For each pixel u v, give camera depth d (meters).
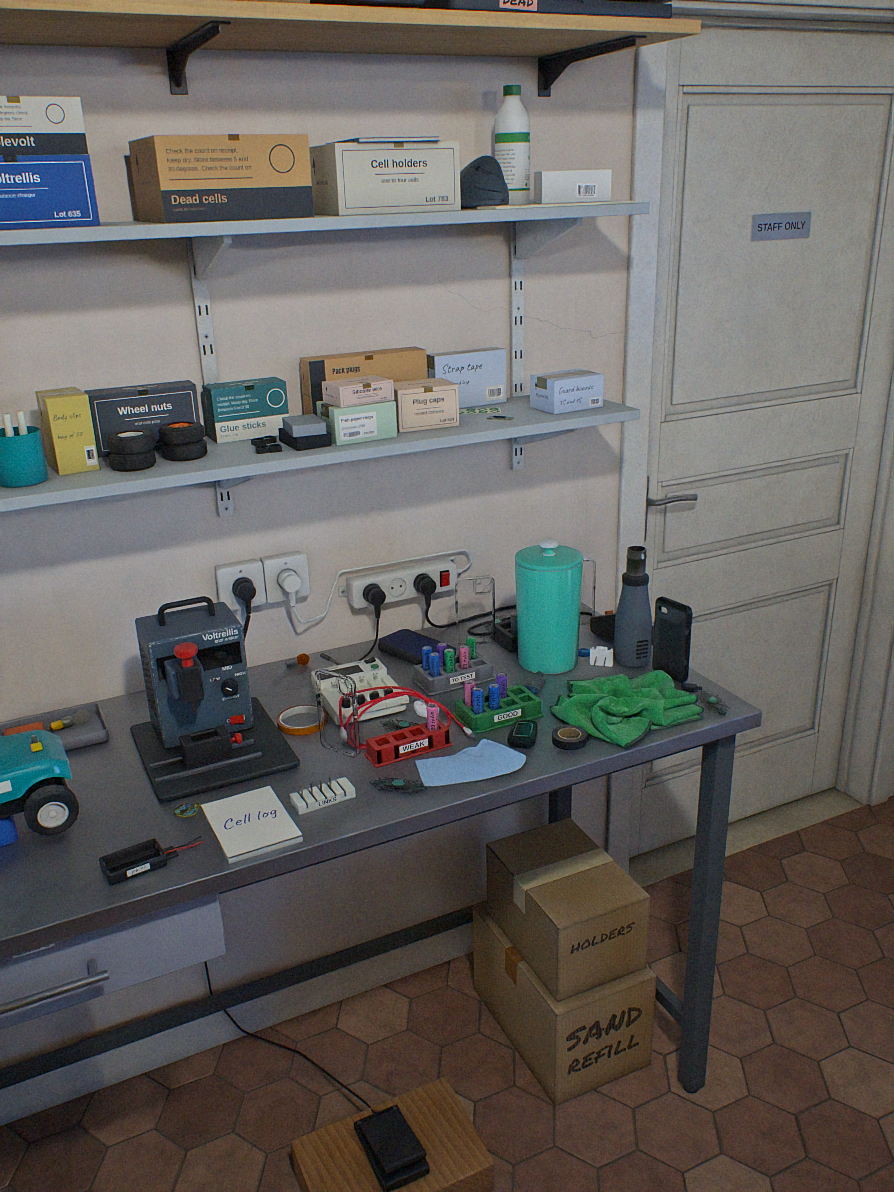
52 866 1.375
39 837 1.438
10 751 1.416
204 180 1.415
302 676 1.887
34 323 1.590
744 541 2.571
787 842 2.817
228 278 1.695
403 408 1.715
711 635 2.621
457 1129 1.903
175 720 1.614
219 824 1.441
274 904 2.162
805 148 2.247
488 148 1.817
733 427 2.414
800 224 2.307
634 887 2.008
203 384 1.729
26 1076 1.961
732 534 2.536
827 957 2.401
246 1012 2.210
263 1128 2.011
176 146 1.385
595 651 1.881
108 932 1.330
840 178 2.316
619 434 2.148
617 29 1.511
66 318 1.608
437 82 1.739
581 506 2.167
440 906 2.372
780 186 2.252
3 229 1.343
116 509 1.741
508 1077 2.107
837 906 2.566
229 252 1.682
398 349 1.819
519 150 1.738
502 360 1.907
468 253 1.866
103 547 1.753
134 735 1.673
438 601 2.089
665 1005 2.076
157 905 1.323
